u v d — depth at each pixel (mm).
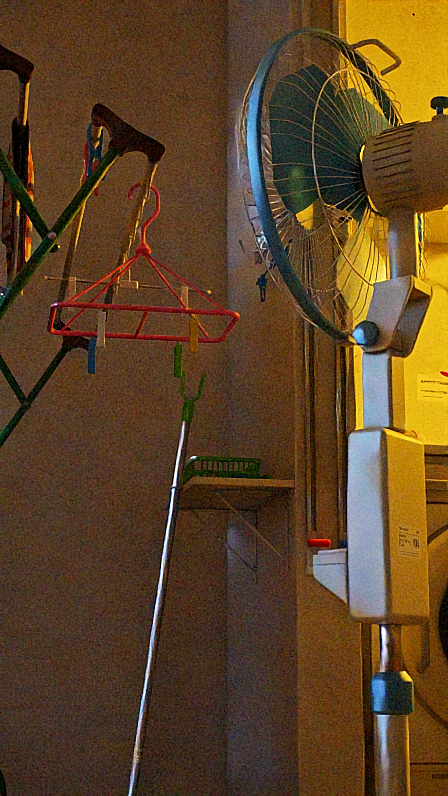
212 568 3385
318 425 2770
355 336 1654
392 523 1583
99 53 3636
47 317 3441
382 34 3835
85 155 2199
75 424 3394
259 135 1594
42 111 3564
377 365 1660
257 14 3337
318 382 2810
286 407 2853
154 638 2750
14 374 3390
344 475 2763
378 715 1577
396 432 1631
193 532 3396
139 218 2256
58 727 3220
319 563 1619
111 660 3282
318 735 2644
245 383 3276
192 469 2918
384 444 1597
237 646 3227
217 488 2768
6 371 3148
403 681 1569
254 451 3141
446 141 1633
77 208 2010
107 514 3360
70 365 3425
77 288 3475
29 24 3612
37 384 3182
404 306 1644
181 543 3383
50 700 3230
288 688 2727
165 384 3467
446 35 3879
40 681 3235
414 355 3633
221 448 3460
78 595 3300
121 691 3270
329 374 2819
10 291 1960
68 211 2004
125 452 3405
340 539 2725
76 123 3577
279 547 2857
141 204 2232
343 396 2801
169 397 3462
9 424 3148
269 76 3168
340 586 1595
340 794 2627
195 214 3590
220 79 3695
